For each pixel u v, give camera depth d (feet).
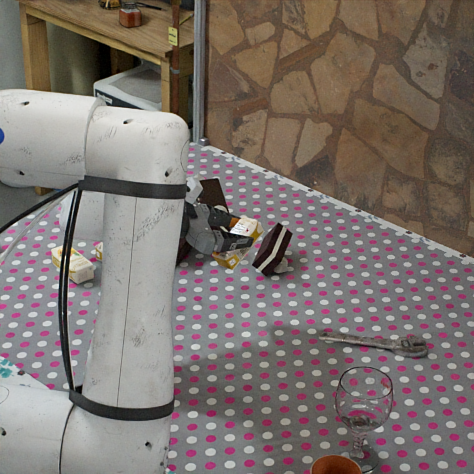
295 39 7.553
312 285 6.912
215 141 8.570
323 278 6.989
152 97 11.263
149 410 4.374
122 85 11.503
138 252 4.260
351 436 5.669
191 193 5.923
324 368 6.165
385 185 7.552
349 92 7.421
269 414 5.795
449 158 7.078
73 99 4.263
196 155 8.460
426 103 7.018
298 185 8.100
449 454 5.579
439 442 5.657
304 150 7.944
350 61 7.301
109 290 4.338
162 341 4.394
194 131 8.596
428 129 7.095
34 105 4.230
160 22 11.134
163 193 4.224
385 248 7.349
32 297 6.663
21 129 4.198
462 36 6.623
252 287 6.863
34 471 4.441
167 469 5.401
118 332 4.326
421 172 7.285
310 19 7.385
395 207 7.574
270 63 7.811
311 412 5.824
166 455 4.550
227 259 6.127
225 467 5.426
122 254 4.273
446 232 7.356
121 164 4.201
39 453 4.409
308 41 7.480
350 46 7.247
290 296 6.791
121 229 4.252
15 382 5.945
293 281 6.943
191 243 5.986
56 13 11.325
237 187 8.026
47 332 6.354
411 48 6.918
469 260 7.264
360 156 7.597
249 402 5.875
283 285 6.898
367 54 7.178
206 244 5.911
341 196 7.885
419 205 7.418
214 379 6.036
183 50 10.611
